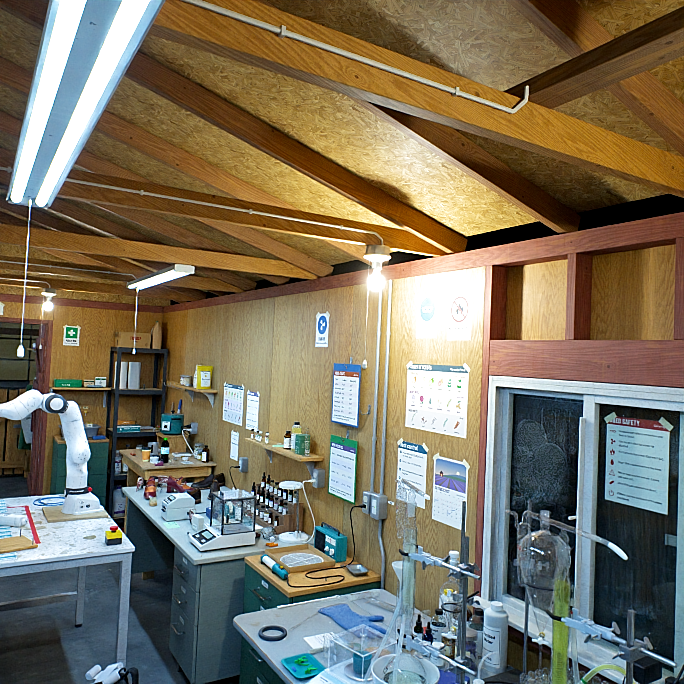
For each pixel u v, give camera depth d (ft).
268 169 8.762
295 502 12.221
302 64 3.356
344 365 10.923
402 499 9.474
